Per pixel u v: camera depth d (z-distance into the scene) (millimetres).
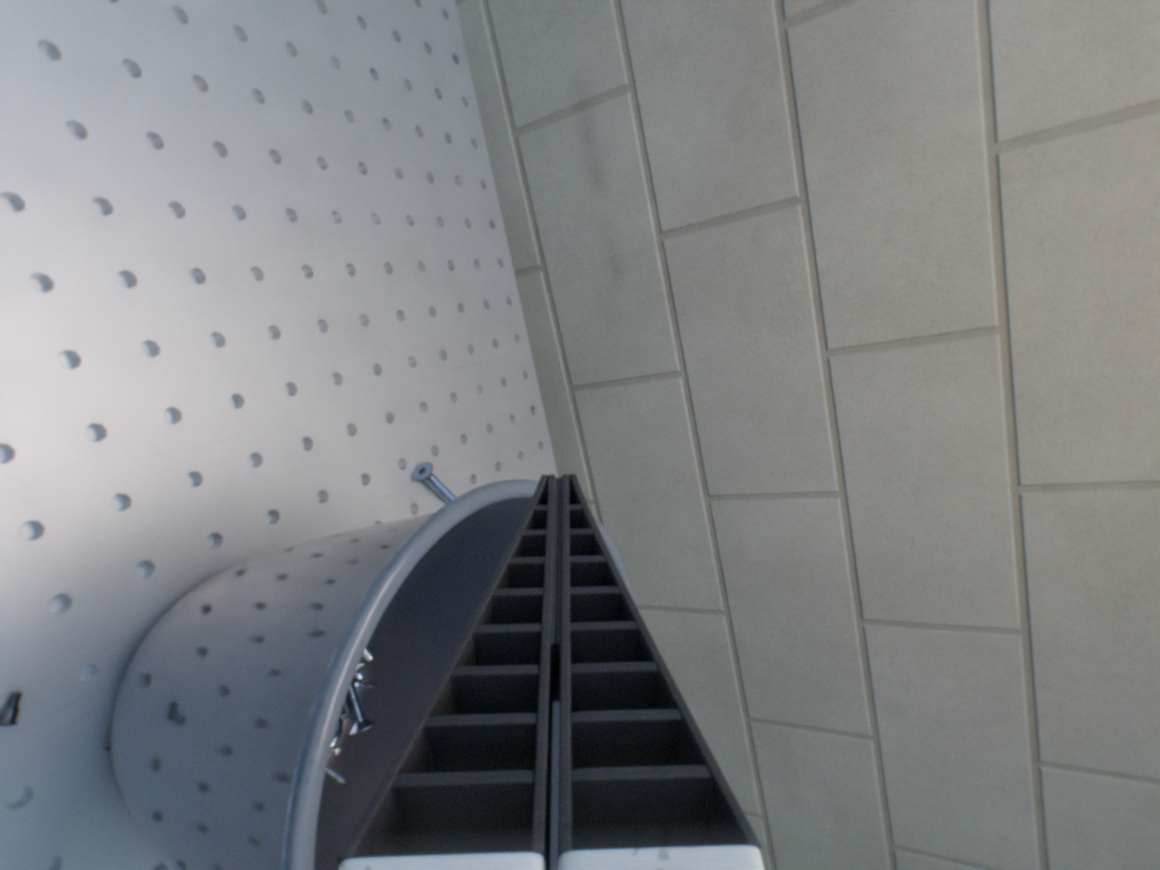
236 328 515
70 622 406
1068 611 803
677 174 873
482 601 139
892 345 811
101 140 442
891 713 955
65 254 419
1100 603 784
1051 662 830
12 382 390
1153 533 738
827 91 762
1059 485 770
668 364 960
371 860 92
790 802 1089
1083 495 760
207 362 492
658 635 1118
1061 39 654
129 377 445
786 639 1002
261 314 534
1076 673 820
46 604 396
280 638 314
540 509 170
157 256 467
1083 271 699
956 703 904
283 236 558
